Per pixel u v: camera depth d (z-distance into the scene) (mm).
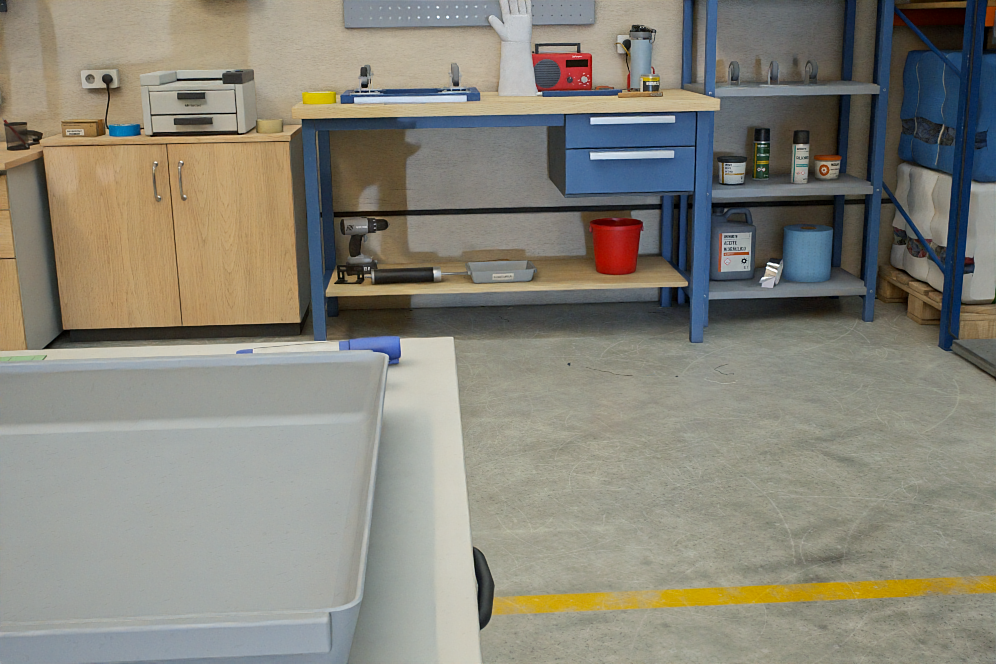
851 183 4635
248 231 4449
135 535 656
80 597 586
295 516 678
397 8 4685
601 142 4209
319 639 469
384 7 4680
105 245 4428
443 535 660
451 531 665
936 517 2856
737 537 2763
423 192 4894
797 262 4756
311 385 840
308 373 840
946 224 4440
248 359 837
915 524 2818
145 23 4656
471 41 4752
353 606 479
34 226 4320
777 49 4838
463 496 714
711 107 4162
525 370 4107
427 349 1035
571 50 4786
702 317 4395
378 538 657
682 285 4444
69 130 4394
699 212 4294
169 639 465
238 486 724
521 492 3046
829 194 4547
